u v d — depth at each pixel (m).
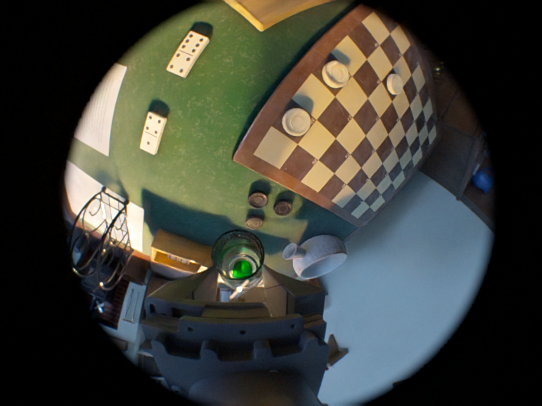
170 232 0.206
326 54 0.087
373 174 0.207
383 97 0.122
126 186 0.131
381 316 0.452
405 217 0.573
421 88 0.107
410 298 0.387
